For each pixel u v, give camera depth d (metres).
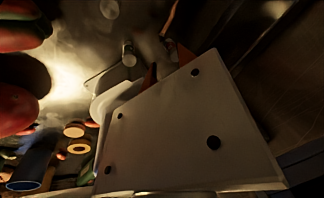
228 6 0.240
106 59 0.258
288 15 0.173
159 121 0.090
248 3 0.220
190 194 0.063
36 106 0.247
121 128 0.118
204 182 0.054
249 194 0.175
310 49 0.157
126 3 0.205
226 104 0.064
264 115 0.181
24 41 0.161
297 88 0.159
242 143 0.052
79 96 0.303
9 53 0.217
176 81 0.099
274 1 0.185
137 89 0.232
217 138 0.057
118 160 0.098
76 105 0.319
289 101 0.162
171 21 0.232
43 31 0.174
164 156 0.073
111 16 0.165
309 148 0.089
